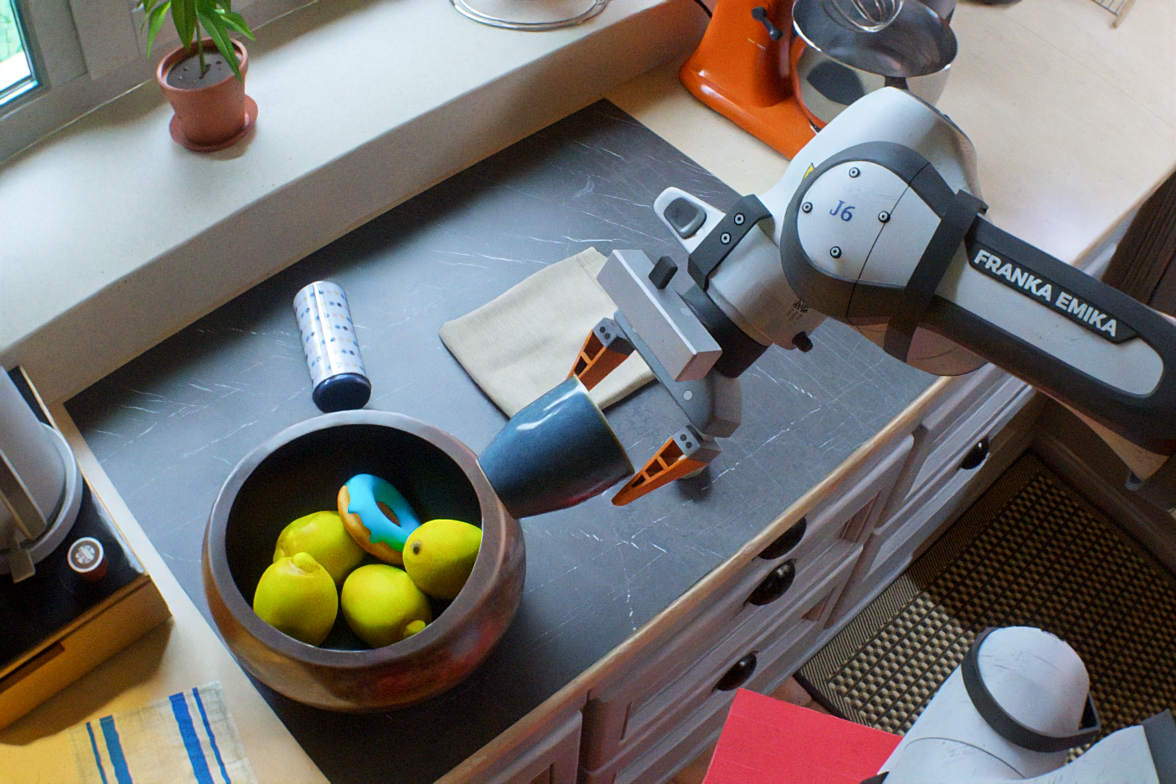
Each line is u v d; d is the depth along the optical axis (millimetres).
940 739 686
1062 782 595
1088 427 2177
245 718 986
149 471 1148
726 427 732
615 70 1553
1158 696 1950
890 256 544
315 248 1361
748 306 692
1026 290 509
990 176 1508
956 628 2050
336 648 1011
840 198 559
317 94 1363
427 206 1410
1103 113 1633
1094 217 1472
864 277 552
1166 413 469
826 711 1948
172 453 1164
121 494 1127
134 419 1188
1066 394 498
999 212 1462
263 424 1194
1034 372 506
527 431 730
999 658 719
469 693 1018
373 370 1246
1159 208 1766
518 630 1061
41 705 969
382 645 974
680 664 1374
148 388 1216
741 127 1516
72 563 940
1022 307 511
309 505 1092
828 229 560
